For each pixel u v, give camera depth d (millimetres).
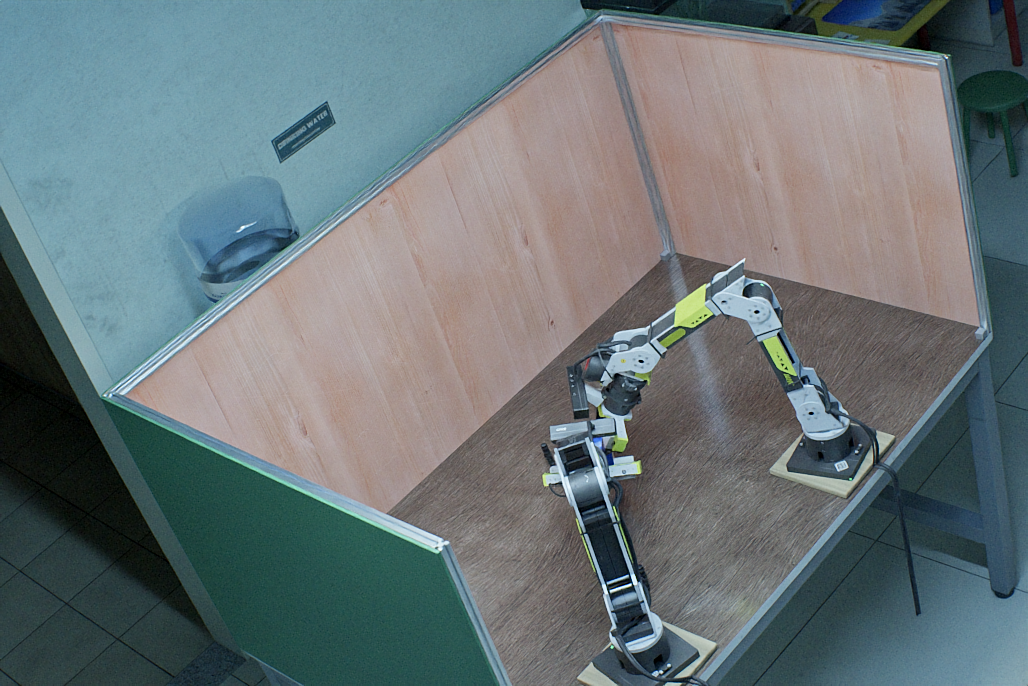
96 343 3816
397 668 2668
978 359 3372
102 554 4951
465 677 2488
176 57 3797
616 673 2858
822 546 3059
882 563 4017
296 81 4073
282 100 4055
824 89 3282
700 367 3554
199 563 3052
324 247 3166
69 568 4938
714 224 3785
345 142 4235
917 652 3747
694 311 2984
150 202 3839
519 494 3378
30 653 4649
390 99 4312
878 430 3222
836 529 3083
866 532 4122
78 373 3861
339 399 3282
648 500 3251
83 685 4471
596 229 3742
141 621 4636
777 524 3089
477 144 3407
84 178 3690
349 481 3350
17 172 3556
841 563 4060
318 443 3266
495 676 2421
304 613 2813
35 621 4767
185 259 3952
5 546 5128
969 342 3360
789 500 3134
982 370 3398
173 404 2981
